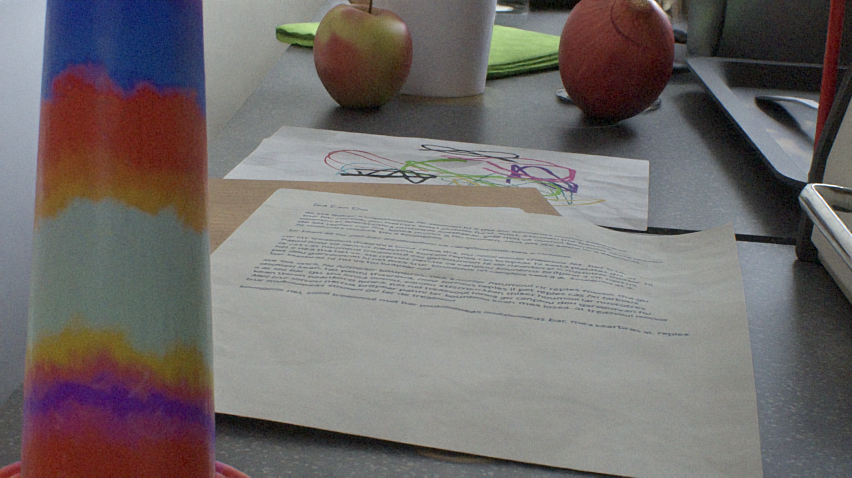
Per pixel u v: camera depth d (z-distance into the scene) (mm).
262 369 542
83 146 366
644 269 686
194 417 388
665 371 562
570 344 582
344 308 606
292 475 474
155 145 368
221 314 594
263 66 2807
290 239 692
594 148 931
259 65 2807
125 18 361
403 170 845
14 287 2189
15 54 2120
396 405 519
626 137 966
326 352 561
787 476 495
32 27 2125
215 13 2793
